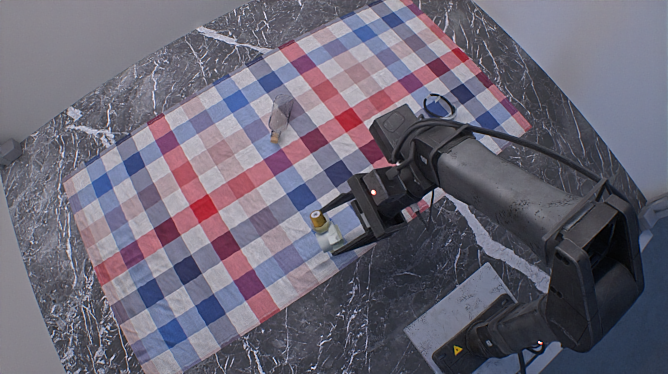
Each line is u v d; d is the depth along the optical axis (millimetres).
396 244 703
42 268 653
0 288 542
